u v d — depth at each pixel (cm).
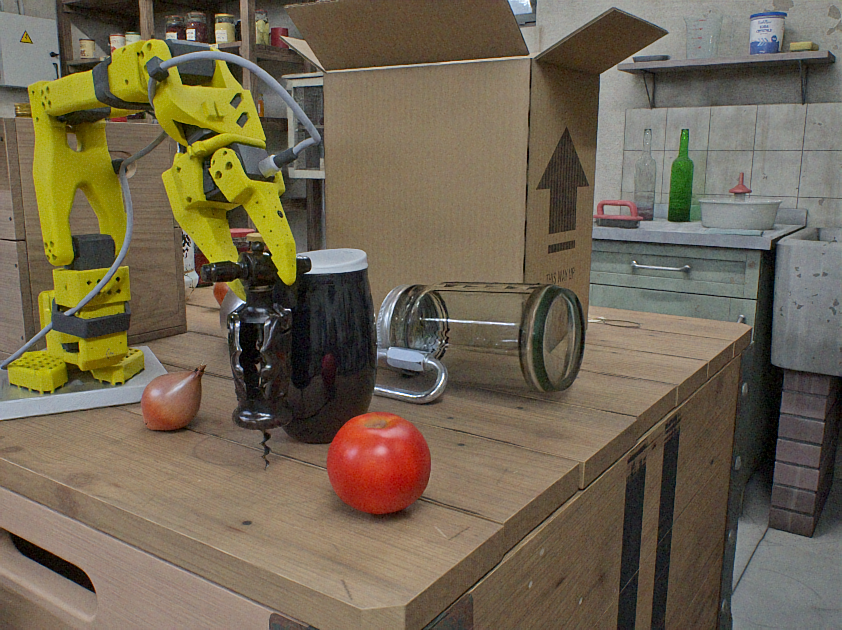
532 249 80.9
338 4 80.3
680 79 275.3
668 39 275.5
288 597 39.4
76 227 80.3
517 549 46.9
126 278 64.0
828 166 252.4
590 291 246.2
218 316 103.5
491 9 72.8
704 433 83.8
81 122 62.3
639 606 70.6
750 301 219.4
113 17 420.7
